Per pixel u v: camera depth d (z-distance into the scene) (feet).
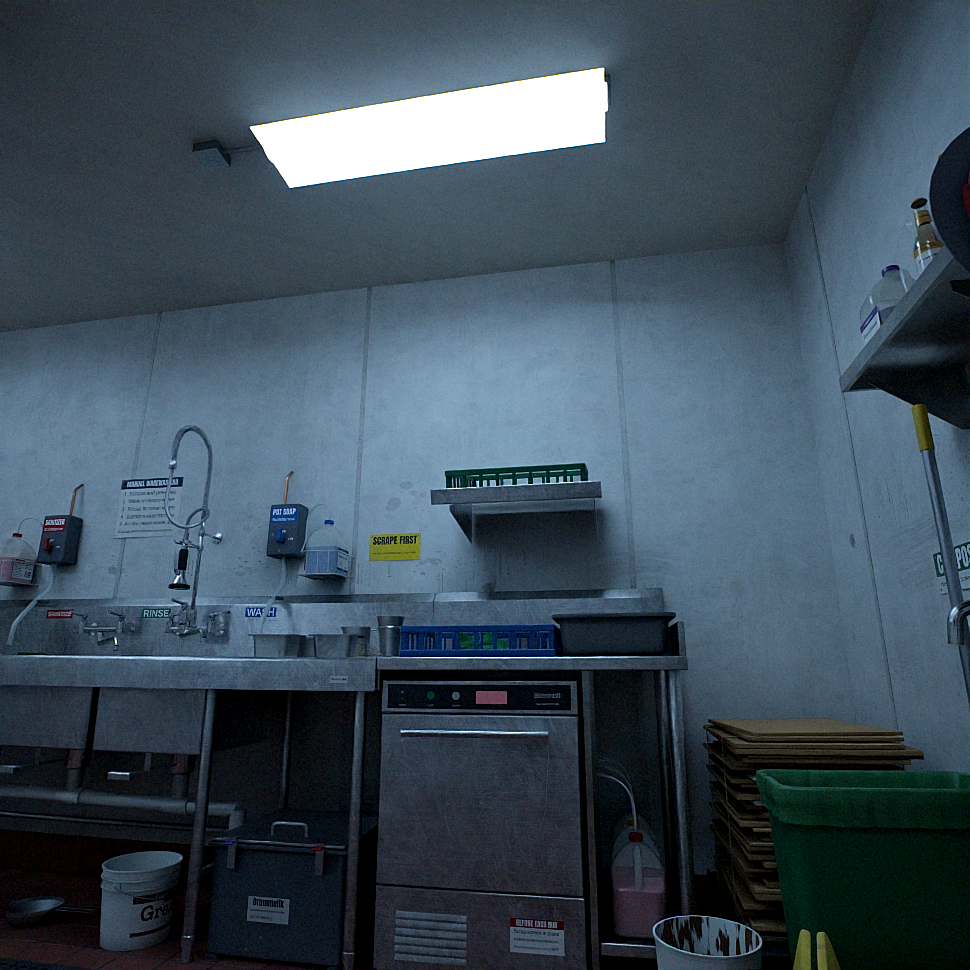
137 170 8.134
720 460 8.842
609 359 9.565
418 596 8.977
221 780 8.930
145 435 10.784
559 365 9.692
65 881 8.592
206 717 6.900
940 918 4.316
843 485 7.727
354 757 6.492
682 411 9.135
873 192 6.428
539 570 8.900
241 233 9.370
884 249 6.271
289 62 6.672
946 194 3.028
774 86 6.936
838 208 7.367
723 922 5.176
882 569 6.737
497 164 8.084
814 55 6.562
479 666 6.345
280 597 9.179
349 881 6.173
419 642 6.752
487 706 6.348
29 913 6.982
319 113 7.312
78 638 9.736
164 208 8.832
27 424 11.348
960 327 4.655
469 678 7.511
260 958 6.313
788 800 4.640
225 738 7.459
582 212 8.949
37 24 6.200
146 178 8.273
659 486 8.904
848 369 5.320
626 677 8.304
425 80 6.897
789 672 7.954
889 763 5.561
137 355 11.291
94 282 10.541
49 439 11.158
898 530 6.320
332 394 10.304
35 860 9.089
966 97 4.726
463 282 10.416
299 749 8.845
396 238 9.502
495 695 6.360
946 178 3.050
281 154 7.569
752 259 9.572
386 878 6.088
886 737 5.742
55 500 10.776
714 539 8.569
